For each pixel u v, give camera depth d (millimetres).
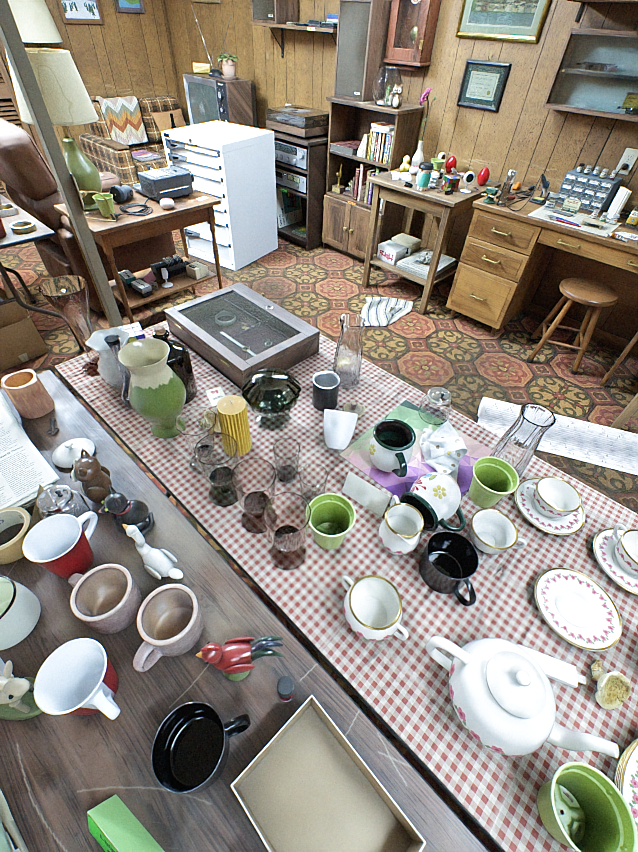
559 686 650
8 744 574
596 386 2375
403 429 907
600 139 2205
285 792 548
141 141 3970
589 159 2278
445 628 704
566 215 2170
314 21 2742
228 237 3059
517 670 546
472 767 576
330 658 664
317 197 3300
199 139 2696
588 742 522
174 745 575
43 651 656
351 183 3200
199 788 506
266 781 555
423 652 676
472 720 549
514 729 523
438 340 2649
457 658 585
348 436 940
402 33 2591
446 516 799
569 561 802
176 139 2785
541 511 852
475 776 569
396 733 601
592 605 731
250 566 768
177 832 520
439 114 2686
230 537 808
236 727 586
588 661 678
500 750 537
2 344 2194
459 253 3064
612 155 2204
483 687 550
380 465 899
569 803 553
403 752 1161
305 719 605
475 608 730
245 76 3611
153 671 642
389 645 682
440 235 2484
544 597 732
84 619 617
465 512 871
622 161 2185
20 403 978
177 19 3824
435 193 2408
